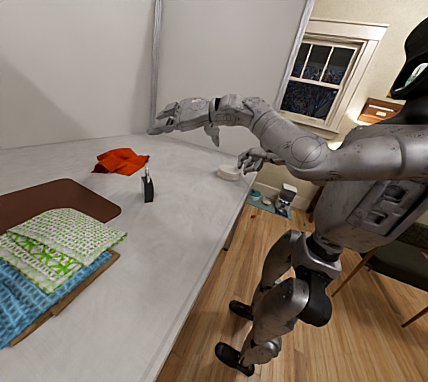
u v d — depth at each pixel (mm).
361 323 921
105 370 143
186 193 496
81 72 650
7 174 389
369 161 190
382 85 1407
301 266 419
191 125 321
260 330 455
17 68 475
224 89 893
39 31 488
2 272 177
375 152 187
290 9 647
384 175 190
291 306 356
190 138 1100
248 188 619
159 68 995
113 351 157
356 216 287
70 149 623
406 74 272
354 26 1319
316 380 657
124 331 175
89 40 630
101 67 716
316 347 776
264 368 673
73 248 219
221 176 646
